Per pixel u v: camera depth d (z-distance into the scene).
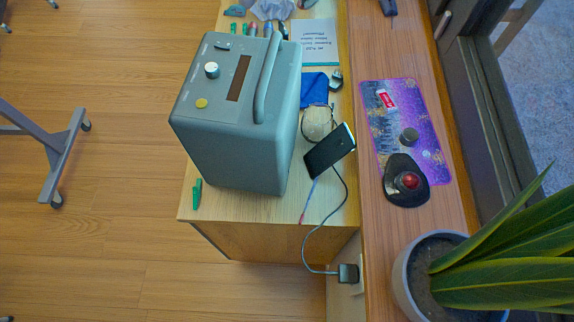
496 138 0.568
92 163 1.724
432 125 0.717
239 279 1.443
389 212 0.627
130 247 1.515
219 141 0.554
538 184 0.272
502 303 0.301
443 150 0.689
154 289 1.428
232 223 0.766
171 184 1.662
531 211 0.310
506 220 0.334
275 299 1.403
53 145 1.535
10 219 1.585
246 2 1.069
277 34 0.547
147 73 2.013
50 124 1.844
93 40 2.154
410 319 0.463
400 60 0.809
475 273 0.341
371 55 0.818
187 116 0.529
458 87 0.669
